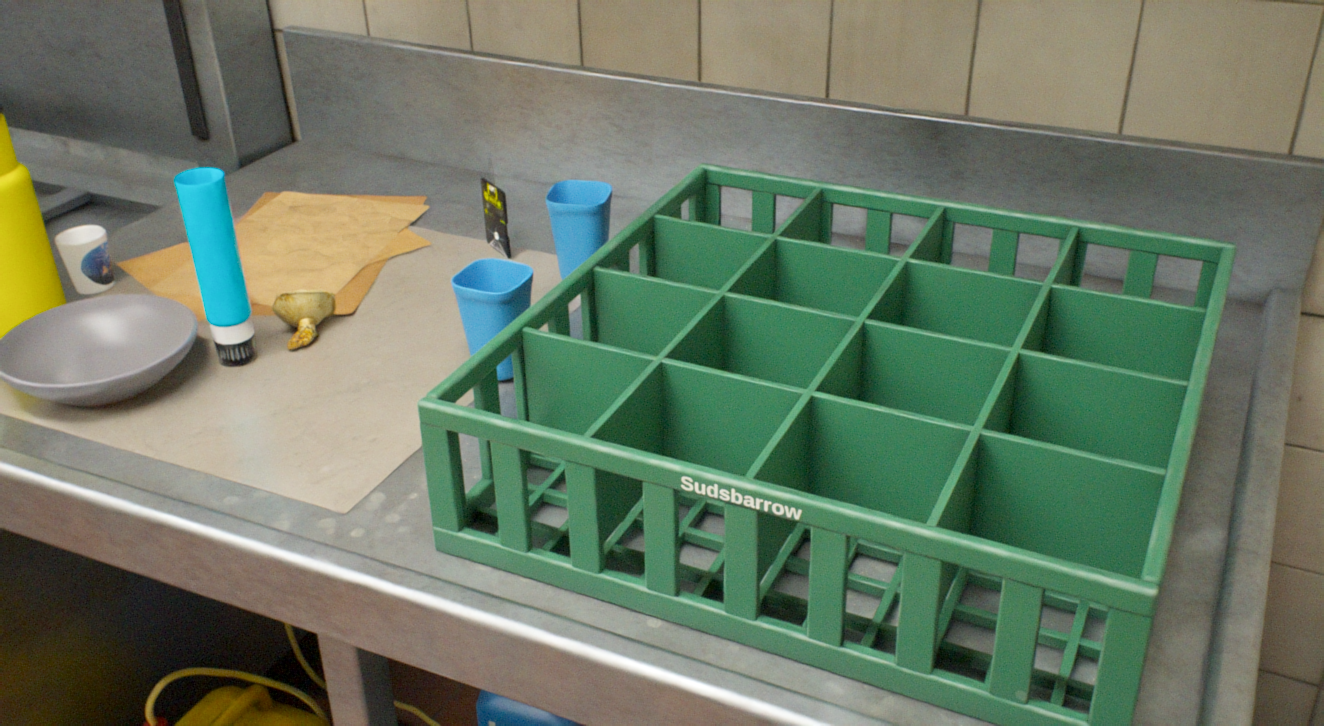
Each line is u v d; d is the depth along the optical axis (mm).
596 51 1526
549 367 1024
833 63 1406
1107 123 1312
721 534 998
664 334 1111
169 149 1728
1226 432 1110
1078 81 1305
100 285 1367
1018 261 1398
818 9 1386
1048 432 995
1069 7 1277
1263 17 1209
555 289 1068
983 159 1362
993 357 986
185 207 1150
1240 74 1240
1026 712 810
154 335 1248
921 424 898
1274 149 1257
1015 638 789
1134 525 864
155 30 1640
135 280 1395
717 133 1483
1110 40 1275
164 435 1133
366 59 1653
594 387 1013
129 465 1096
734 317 1071
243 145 1690
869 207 1242
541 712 1739
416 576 928
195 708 1688
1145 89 1282
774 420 952
